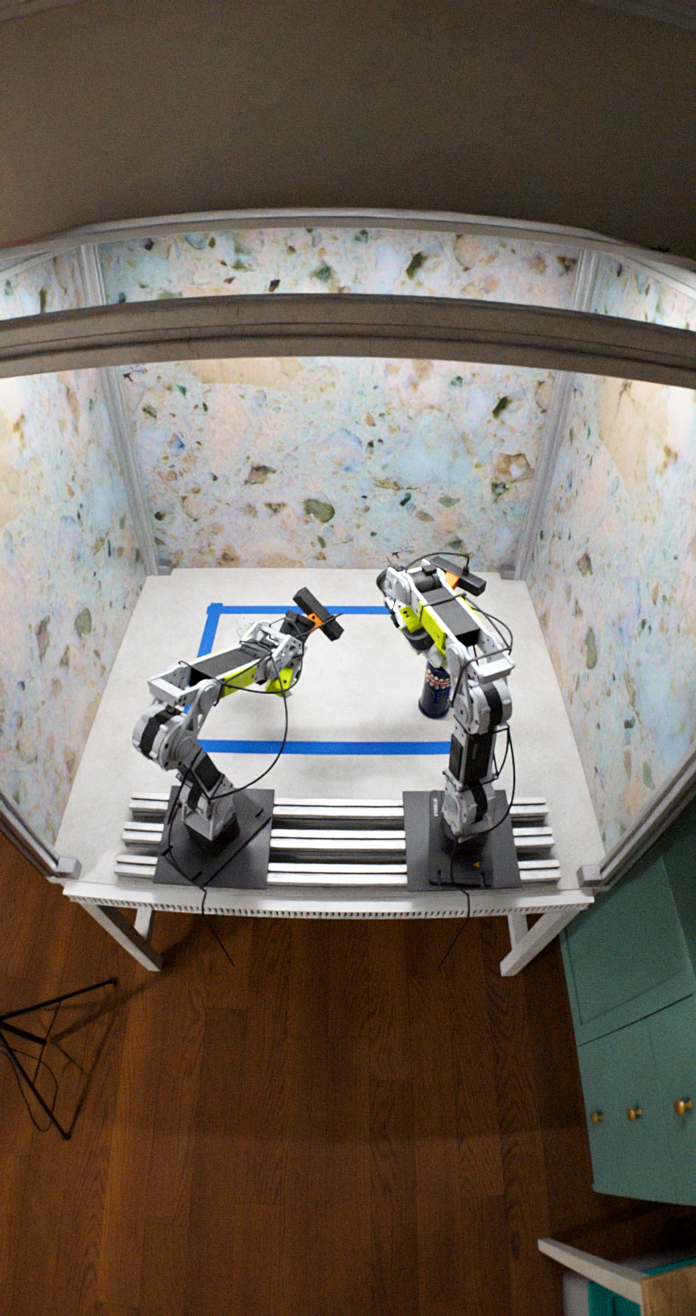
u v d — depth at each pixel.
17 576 1.020
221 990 1.676
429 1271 1.103
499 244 1.135
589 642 1.309
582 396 1.292
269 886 1.108
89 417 1.288
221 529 1.722
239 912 1.114
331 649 1.586
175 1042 1.551
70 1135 1.318
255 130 1.328
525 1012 1.631
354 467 1.575
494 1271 1.093
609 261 1.063
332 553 1.790
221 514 1.684
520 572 1.797
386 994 1.682
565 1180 1.263
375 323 0.374
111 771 1.299
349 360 1.354
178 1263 1.095
